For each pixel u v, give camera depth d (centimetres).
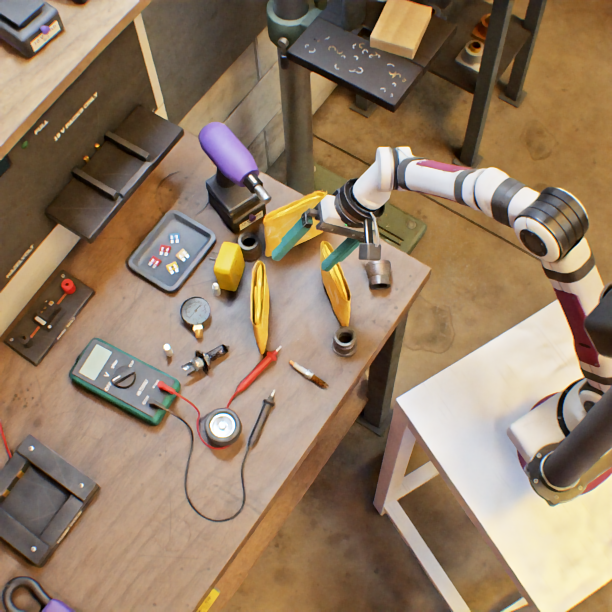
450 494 235.8
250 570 210.9
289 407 154.7
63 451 152.3
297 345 159.2
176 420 154.2
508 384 153.0
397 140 279.7
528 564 140.7
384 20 177.2
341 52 178.4
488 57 227.8
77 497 146.8
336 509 235.0
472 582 226.3
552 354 154.9
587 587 138.8
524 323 157.4
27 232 150.6
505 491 145.7
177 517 147.5
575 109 283.6
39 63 122.7
